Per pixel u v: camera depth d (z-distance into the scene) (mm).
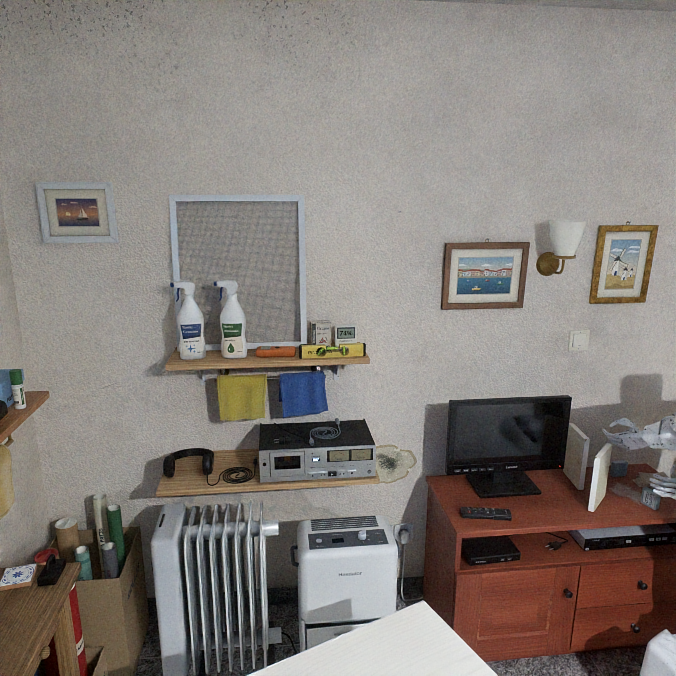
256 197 1931
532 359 2225
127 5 1748
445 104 1937
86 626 1899
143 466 2145
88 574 1888
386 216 2012
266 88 1856
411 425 2236
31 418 2026
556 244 1975
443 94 1928
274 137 1898
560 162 2037
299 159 1926
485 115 1963
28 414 1407
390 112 1922
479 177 2016
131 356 2031
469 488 2124
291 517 2278
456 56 1902
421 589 2430
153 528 2217
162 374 2062
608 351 2256
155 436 2120
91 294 1959
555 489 2118
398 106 1920
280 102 1873
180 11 1769
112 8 1745
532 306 2167
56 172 1846
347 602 1920
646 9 1927
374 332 2118
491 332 2175
